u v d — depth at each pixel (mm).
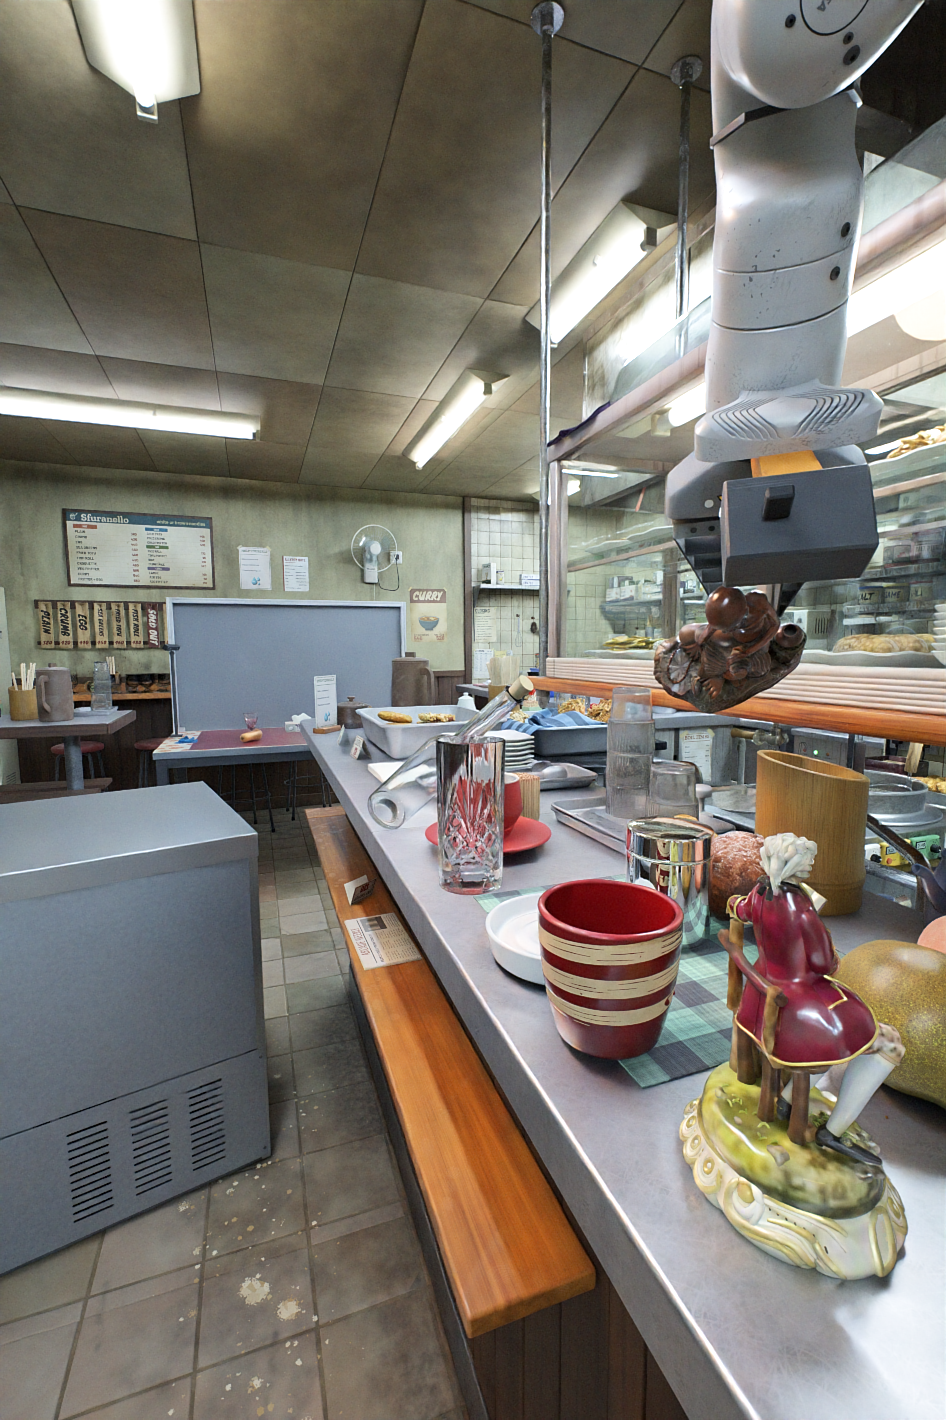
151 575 4226
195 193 1632
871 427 318
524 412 3165
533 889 617
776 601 486
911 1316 224
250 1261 1219
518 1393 766
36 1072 1183
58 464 3996
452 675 5025
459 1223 607
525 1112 358
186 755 2984
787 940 260
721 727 2251
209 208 1687
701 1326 221
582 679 1146
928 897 466
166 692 4062
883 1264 236
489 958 484
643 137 1460
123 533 4145
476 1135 716
